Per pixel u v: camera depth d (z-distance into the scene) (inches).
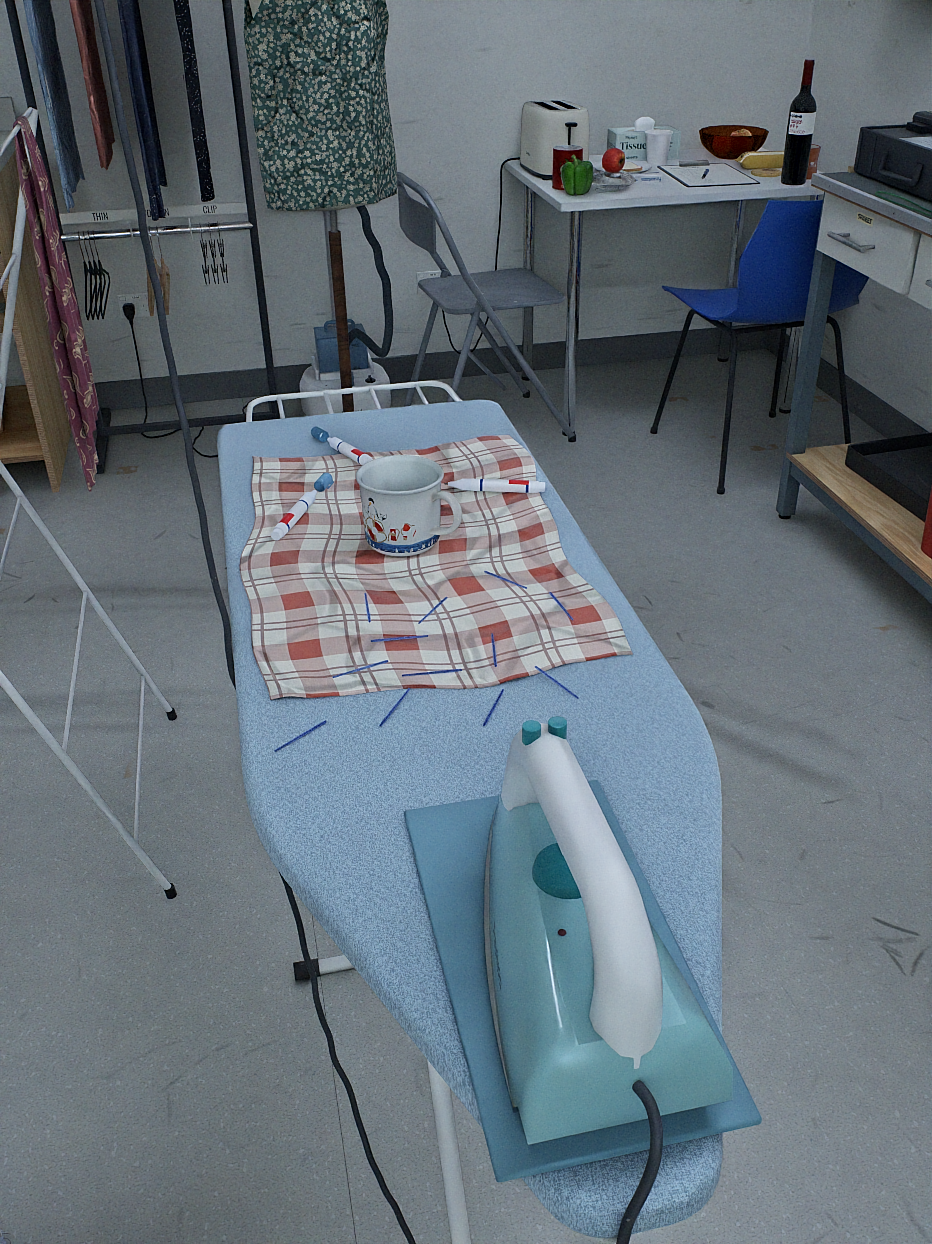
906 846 79.19
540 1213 57.38
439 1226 56.89
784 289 116.91
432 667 38.42
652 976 21.42
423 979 27.29
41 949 72.50
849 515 107.34
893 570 111.75
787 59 146.02
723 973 70.05
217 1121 62.01
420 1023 26.33
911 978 69.51
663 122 146.87
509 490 49.37
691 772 33.63
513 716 36.09
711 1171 23.17
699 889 29.64
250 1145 60.78
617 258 155.41
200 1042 66.36
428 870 30.06
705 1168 23.17
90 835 81.39
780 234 112.88
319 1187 58.72
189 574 113.20
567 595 42.28
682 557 114.61
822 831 80.59
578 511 123.64
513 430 55.86
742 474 130.99
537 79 140.65
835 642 101.07
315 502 49.13
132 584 111.69
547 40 138.48
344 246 146.45
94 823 82.46
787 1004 68.01
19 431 133.07
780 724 91.13
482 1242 56.18
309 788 33.28
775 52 145.21
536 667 37.96
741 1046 65.57
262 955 71.81
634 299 159.19
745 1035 66.20
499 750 34.65
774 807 82.80
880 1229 56.43
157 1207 57.95
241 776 86.68
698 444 138.43
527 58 139.08
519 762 26.65
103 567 114.67
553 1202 22.91
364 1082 63.93
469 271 151.84
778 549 115.72
